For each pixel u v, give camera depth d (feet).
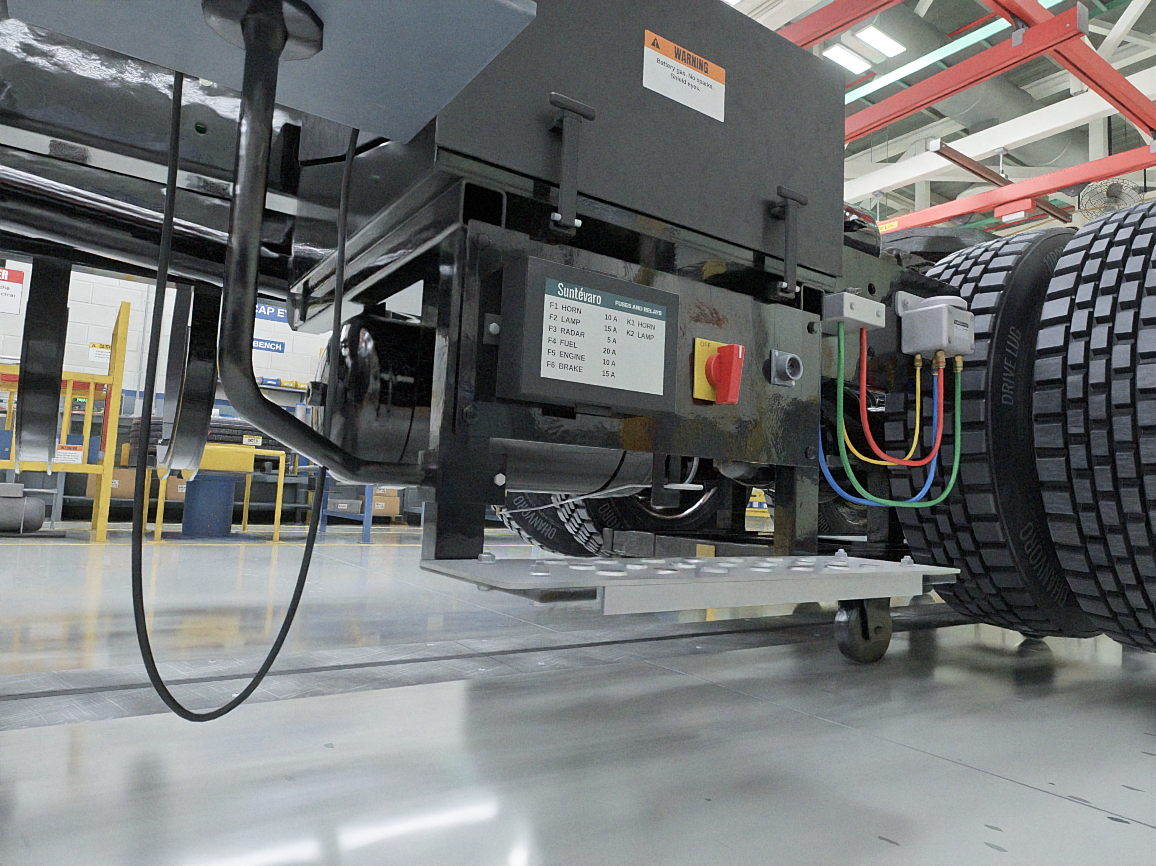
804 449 3.220
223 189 4.019
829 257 3.355
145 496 18.345
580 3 2.619
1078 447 4.687
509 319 2.338
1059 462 4.793
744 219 3.046
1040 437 4.884
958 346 4.471
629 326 2.485
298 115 4.104
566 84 2.566
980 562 5.494
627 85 2.724
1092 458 4.685
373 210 2.794
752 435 3.038
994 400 5.242
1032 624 5.744
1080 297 4.877
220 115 3.876
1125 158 21.318
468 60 1.841
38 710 4.161
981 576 5.604
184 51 1.860
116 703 4.355
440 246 2.524
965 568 5.615
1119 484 4.590
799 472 3.213
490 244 2.387
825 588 2.339
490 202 2.494
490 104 2.390
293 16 1.656
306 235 3.653
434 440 2.326
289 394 26.076
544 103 2.510
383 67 1.889
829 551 6.662
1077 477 4.743
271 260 5.209
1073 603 5.712
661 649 6.689
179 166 3.777
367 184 2.889
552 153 2.518
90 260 5.895
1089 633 5.960
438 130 2.281
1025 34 16.217
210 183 3.946
